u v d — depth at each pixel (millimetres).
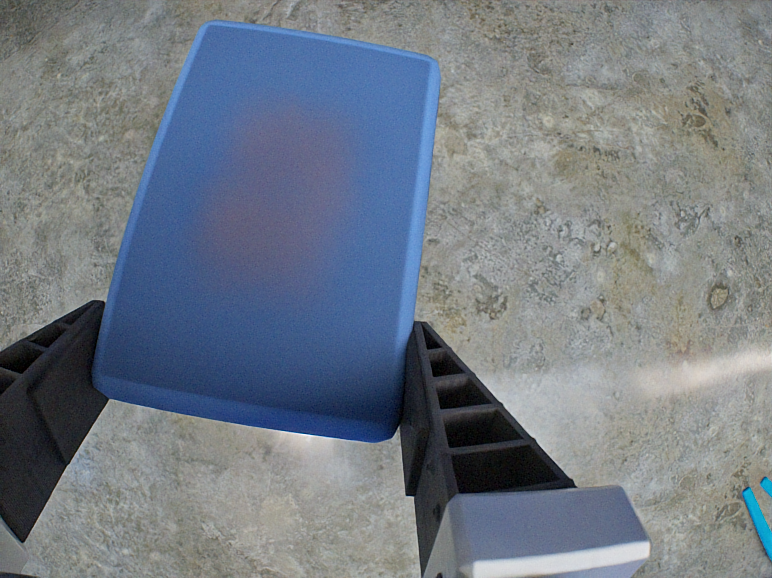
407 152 99
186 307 84
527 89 446
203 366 82
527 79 447
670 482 411
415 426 74
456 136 440
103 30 450
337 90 100
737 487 410
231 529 404
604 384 420
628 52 453
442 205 434
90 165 435
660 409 418
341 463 411
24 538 60
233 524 404
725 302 428
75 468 406
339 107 99
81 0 455
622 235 433
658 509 408
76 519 401
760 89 453
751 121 449
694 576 401
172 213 88
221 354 83
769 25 463
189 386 81
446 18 453
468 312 425
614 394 419
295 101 98
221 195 90
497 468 67
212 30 99
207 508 405
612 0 459
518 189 436
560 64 450
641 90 449
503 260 430
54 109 441
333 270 91
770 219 438
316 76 100
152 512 404
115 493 405
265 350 85
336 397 85
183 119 93
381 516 407
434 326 424
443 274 428
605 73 450
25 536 60
